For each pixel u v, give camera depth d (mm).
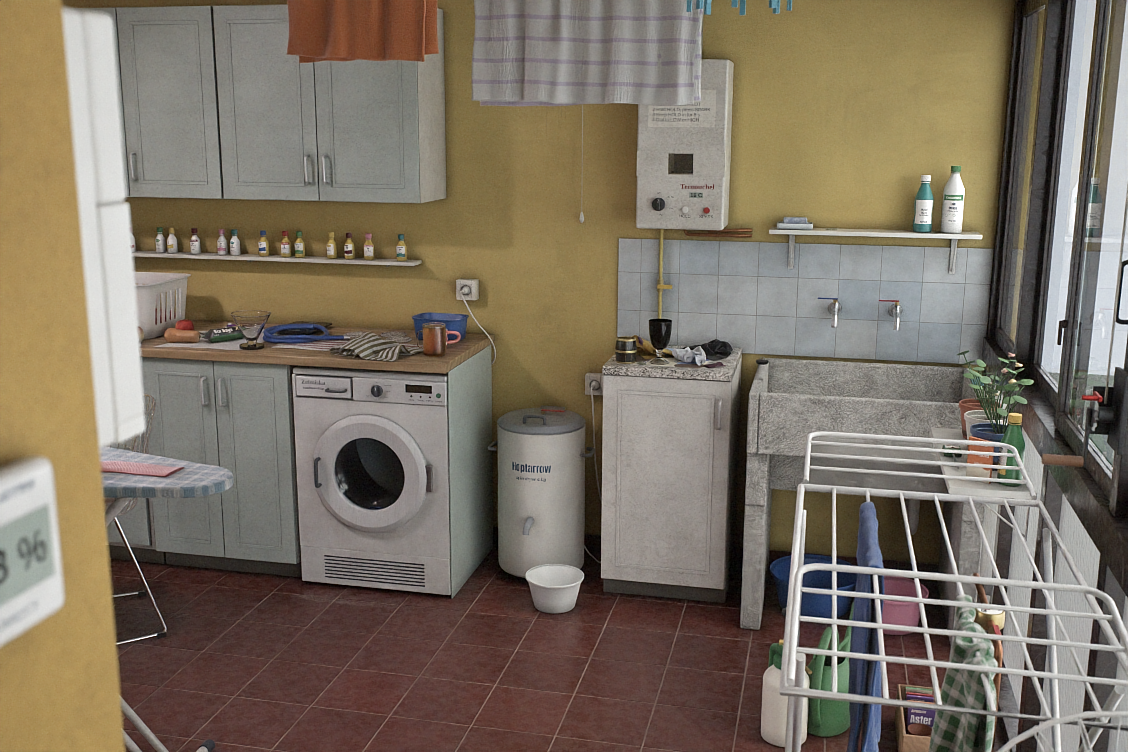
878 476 4019
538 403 4679
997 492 3034
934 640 3967
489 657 3824
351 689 3605
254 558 4430
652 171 4163
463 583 4416
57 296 722
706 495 4121
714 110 4070
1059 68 3356
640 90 2664
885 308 4290
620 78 2657
